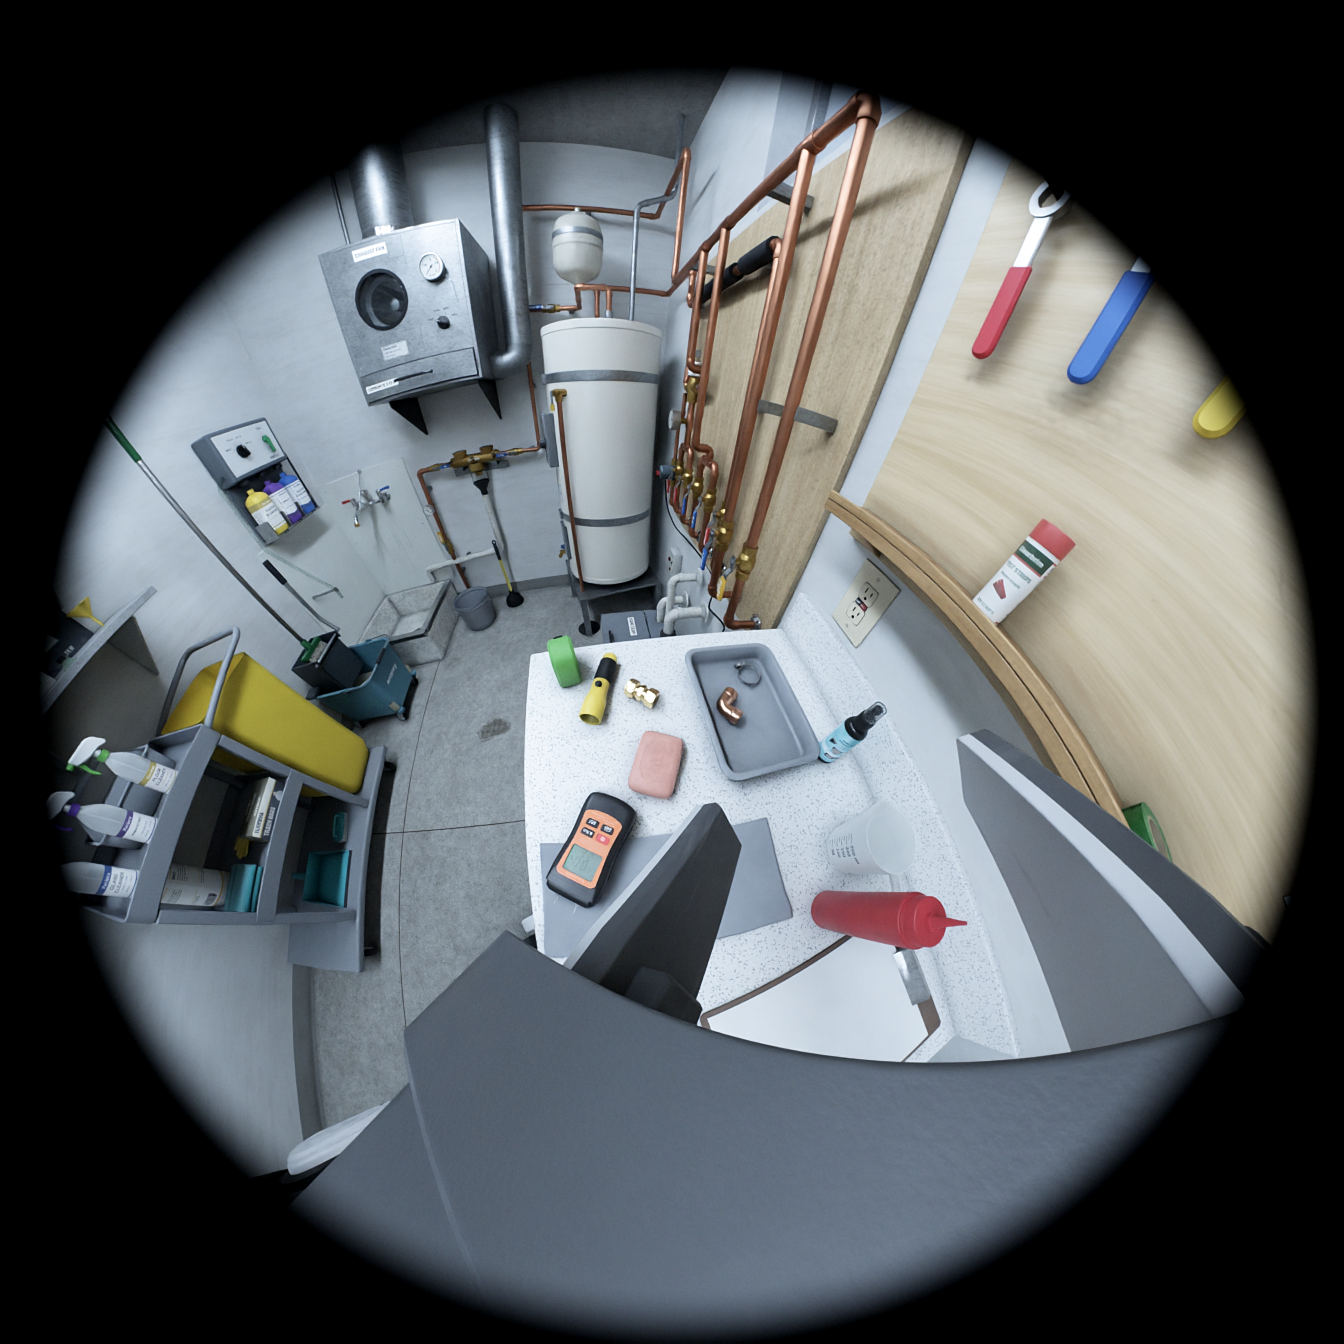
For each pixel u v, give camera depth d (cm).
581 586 150.0
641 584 162.2
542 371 85.1
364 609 128.9
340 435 65.4
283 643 72.5
